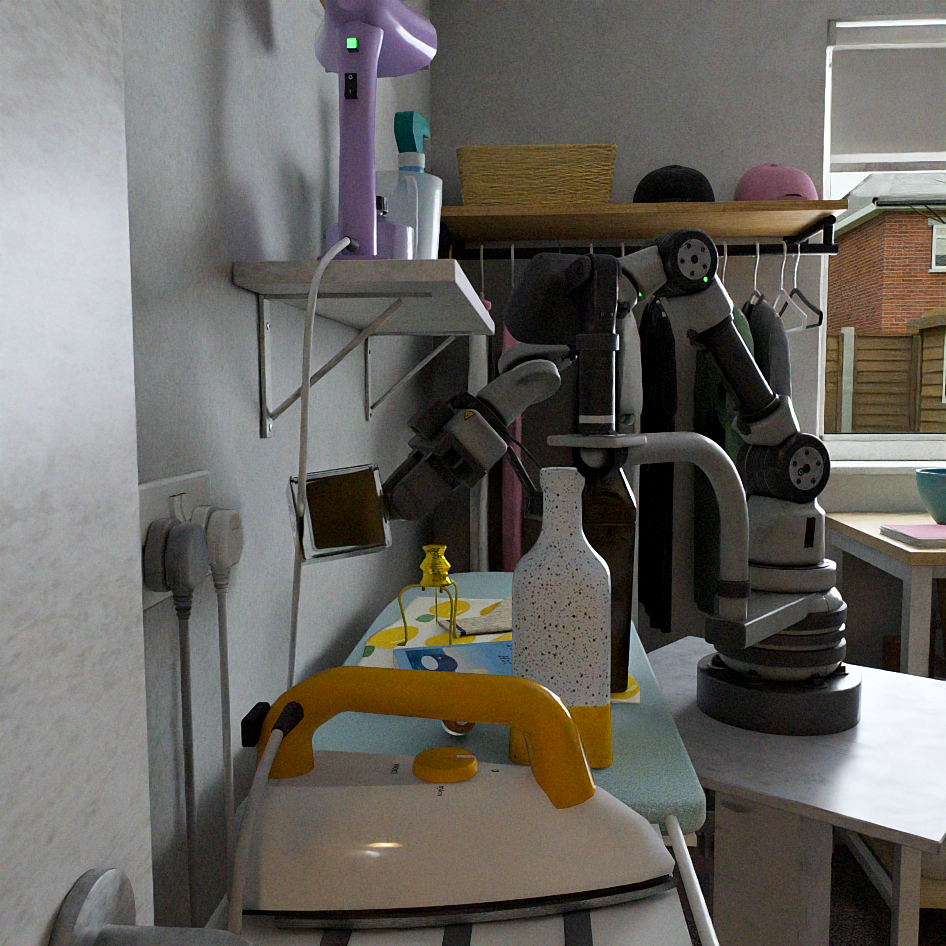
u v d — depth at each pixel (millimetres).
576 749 572
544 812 567
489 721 575
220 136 796
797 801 817
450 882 549
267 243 935
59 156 290
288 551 1016
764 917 1034
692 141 2325
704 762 904
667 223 2143
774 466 993
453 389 2418
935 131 2343
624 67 2321
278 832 549
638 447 758
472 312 1117
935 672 2360
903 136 2349
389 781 574
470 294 989
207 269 765
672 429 1909
